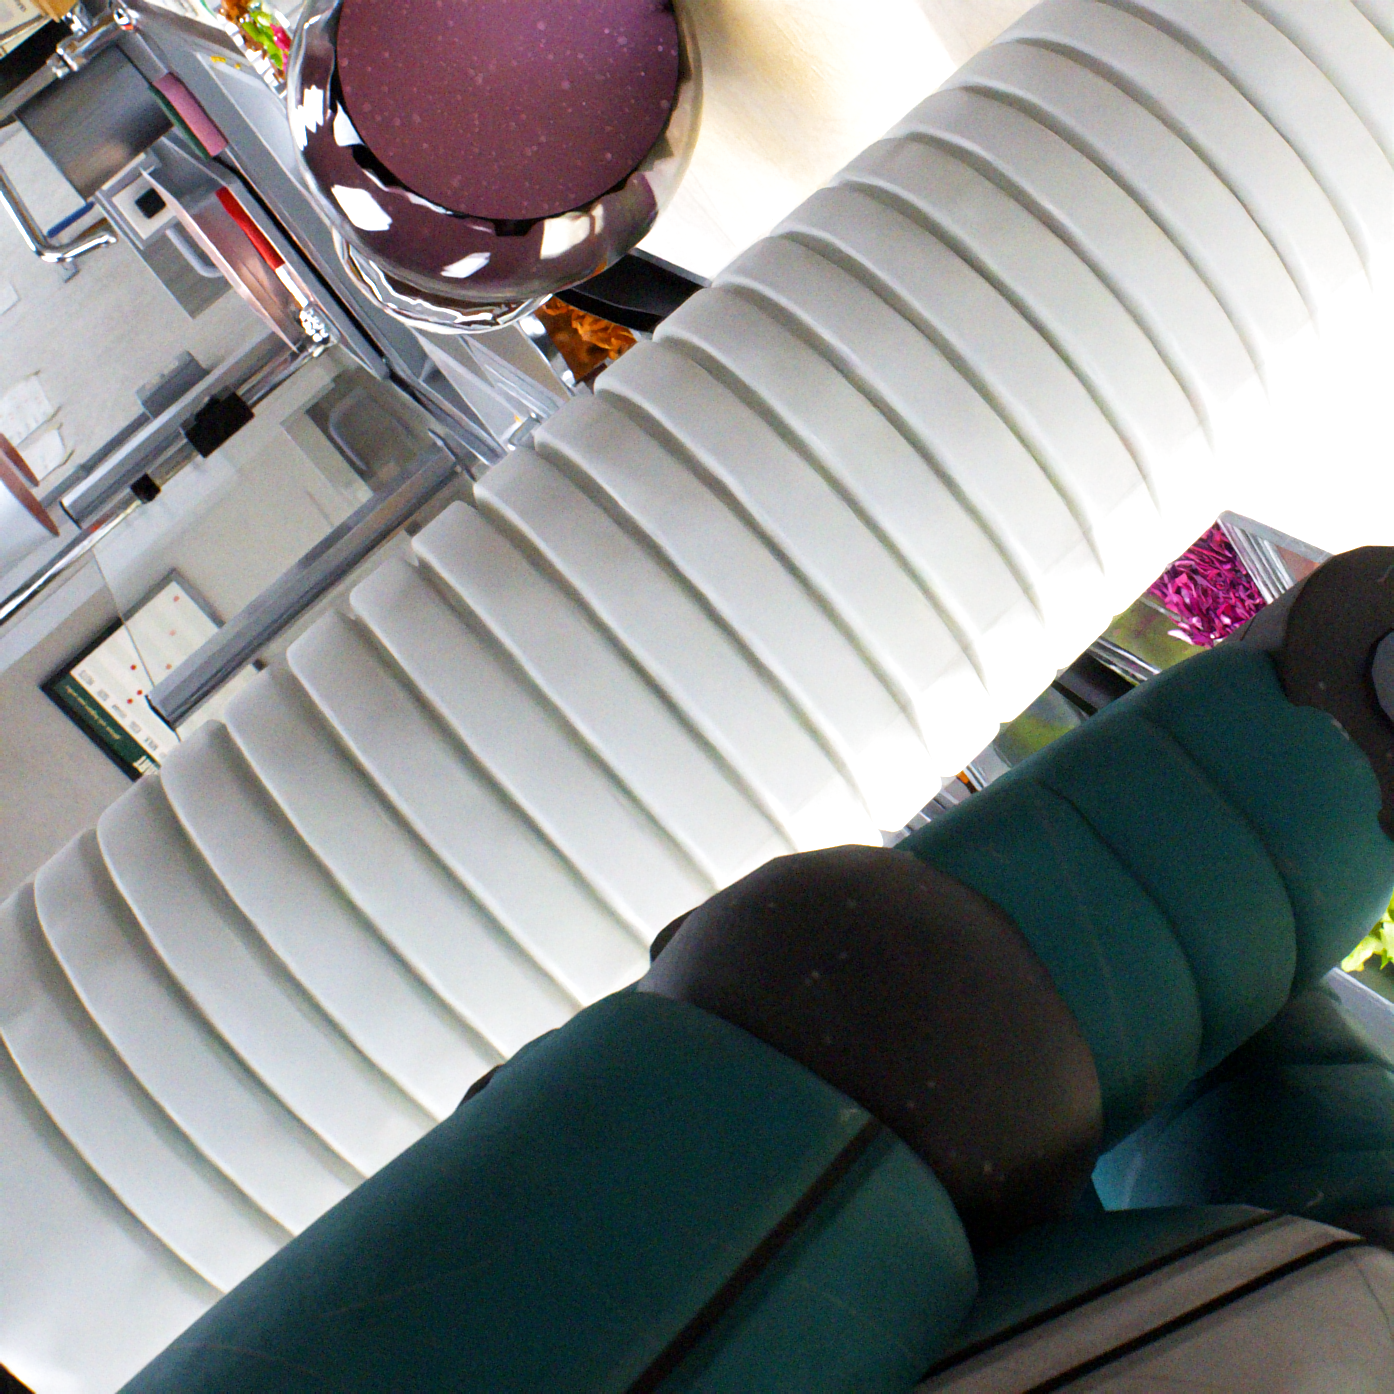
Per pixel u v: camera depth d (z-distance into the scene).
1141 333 0.242
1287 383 0.257
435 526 0.238
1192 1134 0.100
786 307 0.241
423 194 0.538
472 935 0.210
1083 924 0.092
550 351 1.307
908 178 0.250
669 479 0.228
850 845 0.096
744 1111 0.078
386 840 0.210
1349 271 0.257
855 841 0.238
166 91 2.171
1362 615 0.108
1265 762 0.100
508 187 0.546
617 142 0.557
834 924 0.087
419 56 0.541
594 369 1.274
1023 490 0.236
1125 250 0.243
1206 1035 0.096
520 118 0.549
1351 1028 0.109
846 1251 0.075
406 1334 0.068
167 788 0.220
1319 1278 0.081
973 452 0.234
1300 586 0.108
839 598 0.227
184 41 1.851
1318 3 0.257
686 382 0.237
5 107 2.118
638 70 0.561
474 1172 0.075
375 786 0.215
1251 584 0.833
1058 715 1.126
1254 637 0.109
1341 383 0.269
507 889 0.212
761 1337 0.071
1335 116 0.253
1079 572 0.244
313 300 2.465
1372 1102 0.100
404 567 0.233
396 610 0.226
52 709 3.534
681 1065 0.080
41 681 3.514
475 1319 0.068
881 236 0.244
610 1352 0.068
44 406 3.694
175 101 2.175
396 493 2.496
